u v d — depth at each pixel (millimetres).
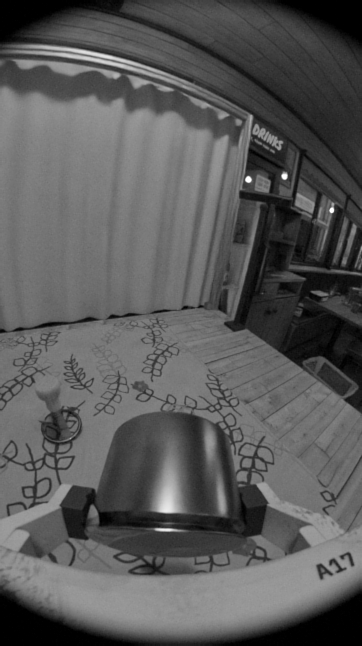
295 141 1499
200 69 861
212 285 896
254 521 59
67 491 64
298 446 348
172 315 801
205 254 800
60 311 632
